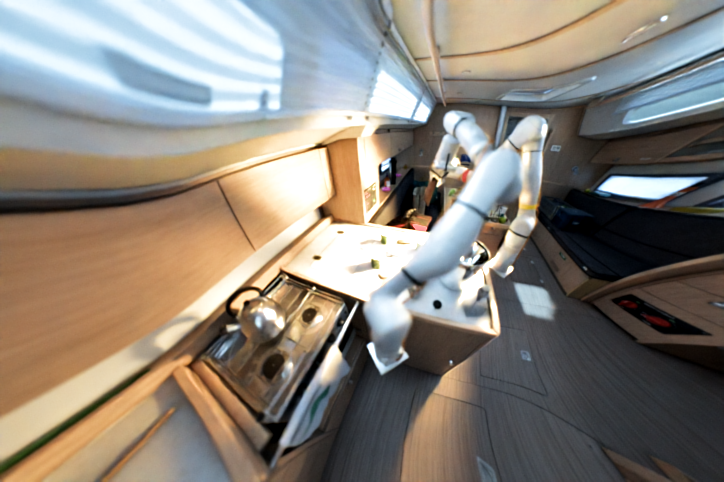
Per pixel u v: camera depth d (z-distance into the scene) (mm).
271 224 710
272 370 485
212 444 335
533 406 828
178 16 155
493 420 796
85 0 134
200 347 500
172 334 482
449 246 292
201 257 446
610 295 1212
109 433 380
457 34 501
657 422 832
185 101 176
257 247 657
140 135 170
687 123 1222
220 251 507
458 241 289
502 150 280
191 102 181
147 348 441
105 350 313
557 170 1995
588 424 792
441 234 308
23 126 141
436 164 592
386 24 408
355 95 522
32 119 142
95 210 275
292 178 775
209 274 475
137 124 166
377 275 835
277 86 272
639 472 682
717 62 1081
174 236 369
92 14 135
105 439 374
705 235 1130
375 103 681
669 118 1188
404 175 2490
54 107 144
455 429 782
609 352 1032
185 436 350
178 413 379
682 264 970
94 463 355
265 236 689
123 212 294
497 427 773
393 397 966
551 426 776
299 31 243
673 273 1005
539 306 1395
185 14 158
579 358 1002
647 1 538
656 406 871
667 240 1210
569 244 1527
